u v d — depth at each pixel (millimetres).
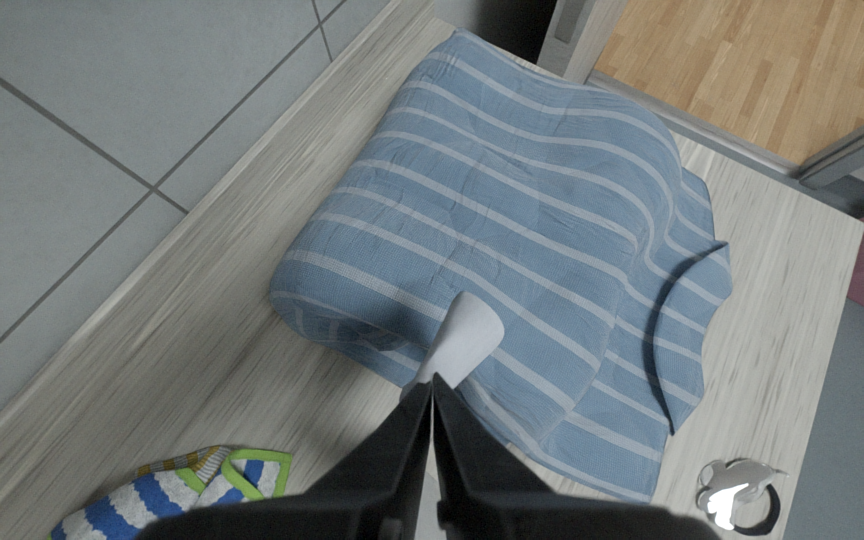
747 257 366
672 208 316
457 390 306
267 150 331
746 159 1478
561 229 267
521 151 295
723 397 323
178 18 221
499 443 79
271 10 271
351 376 321
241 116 297
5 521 282
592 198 272
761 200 387
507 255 264
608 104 308
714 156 403
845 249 371
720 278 345
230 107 284
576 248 264
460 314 142
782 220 380
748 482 292
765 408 320
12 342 235
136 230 270
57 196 214
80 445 300
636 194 281
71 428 302
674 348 316
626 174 281
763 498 298
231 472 276
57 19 176
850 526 1075
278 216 369
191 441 302
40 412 269
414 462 83
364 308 221
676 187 310
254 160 323
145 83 224
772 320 346
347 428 308
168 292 317
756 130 1526
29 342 245
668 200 303
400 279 228
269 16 272
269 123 328
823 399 1188
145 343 324
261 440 304
